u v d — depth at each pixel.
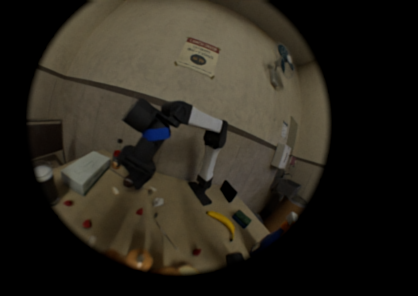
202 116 0.262
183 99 0.535
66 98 0.466
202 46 0.529
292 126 0.618
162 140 0.202
